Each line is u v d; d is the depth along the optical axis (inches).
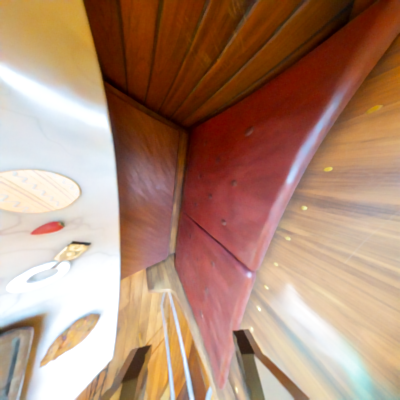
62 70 7.34
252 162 10.53
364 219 7.45
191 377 125.83
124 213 20.67
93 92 8.05
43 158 7.69
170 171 23.93
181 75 12.53
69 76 7.48
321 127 7.37
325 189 8.39
